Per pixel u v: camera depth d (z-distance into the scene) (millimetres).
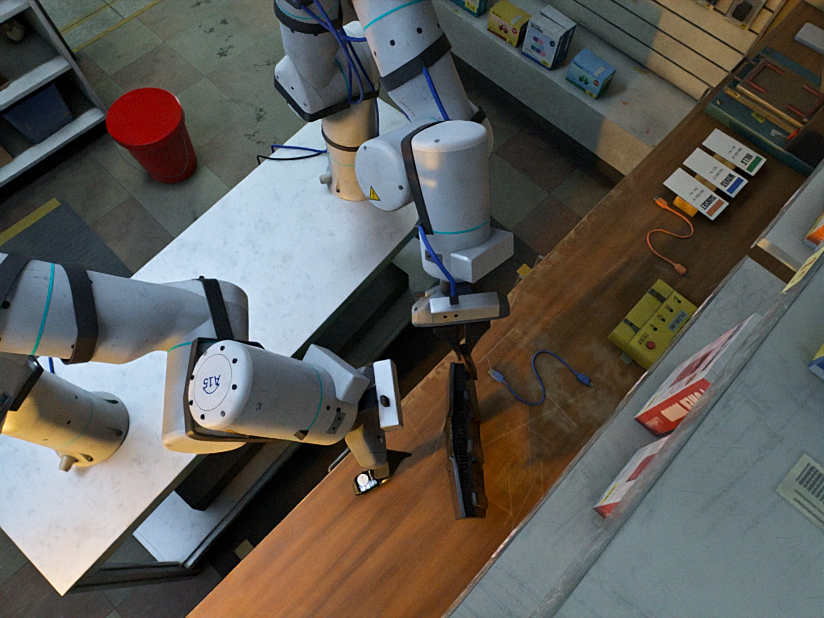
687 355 703
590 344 1266
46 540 1123
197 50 2640
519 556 609
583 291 1318
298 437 671
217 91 2544
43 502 1151
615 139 2188
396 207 773
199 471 1649
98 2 2751
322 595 1059
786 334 356
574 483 640
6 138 2299
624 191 1431
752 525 310
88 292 616
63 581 1095
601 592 296
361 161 771
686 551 305
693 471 321
